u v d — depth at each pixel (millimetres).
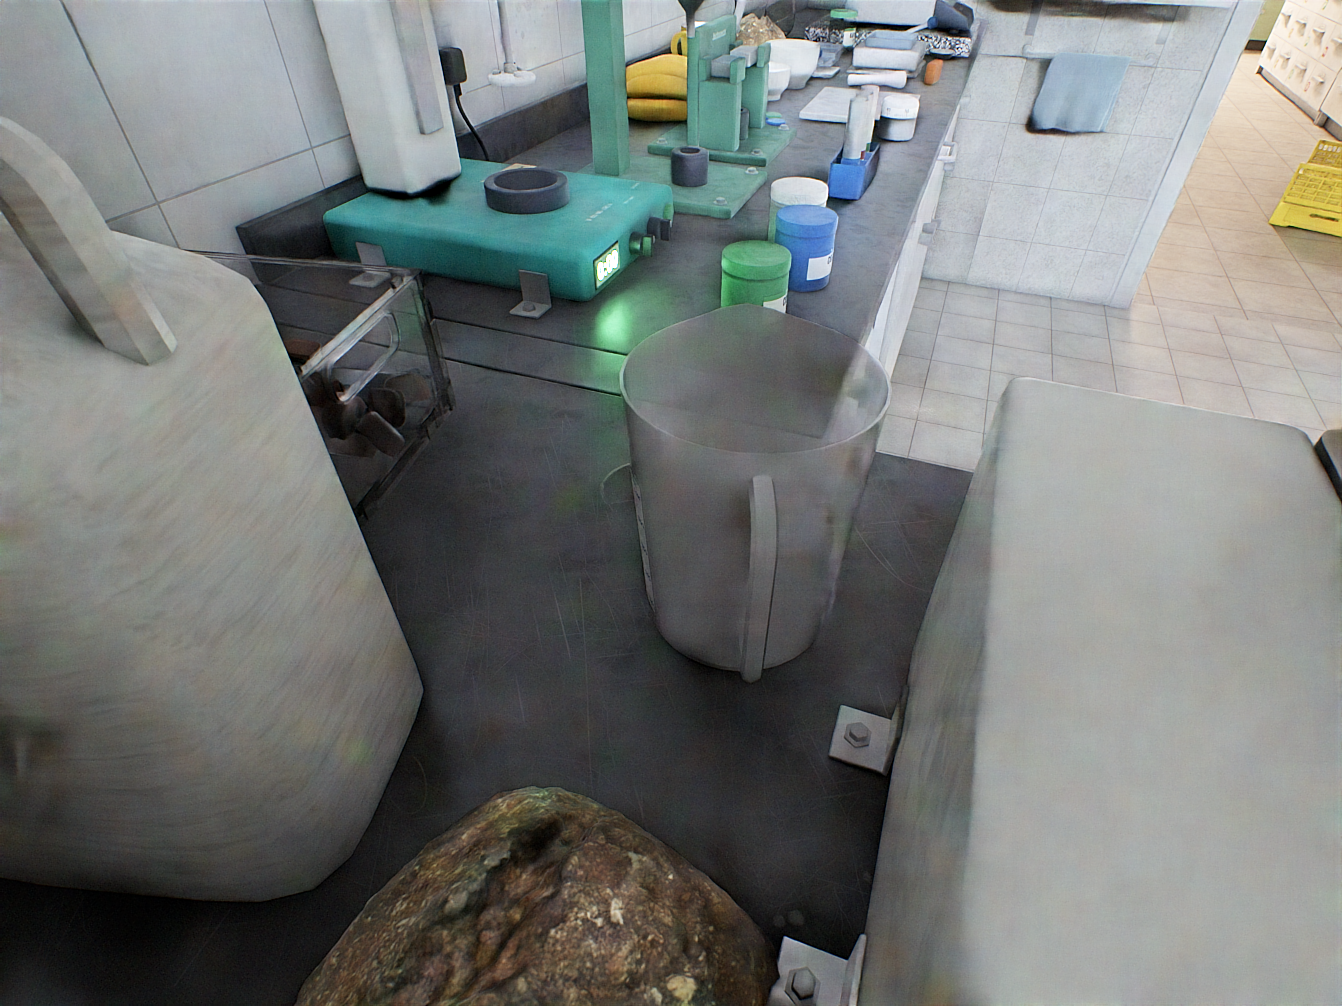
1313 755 156
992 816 146
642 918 238
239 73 708
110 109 612
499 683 394
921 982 157
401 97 741
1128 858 139
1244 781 151
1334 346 2598
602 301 749
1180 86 2332
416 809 340
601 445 559
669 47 1558
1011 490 225
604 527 489
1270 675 172
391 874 318
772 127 1234
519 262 717
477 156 1042
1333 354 2553
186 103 668
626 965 221
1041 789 149
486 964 222
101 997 282
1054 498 220
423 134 776
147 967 290
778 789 350
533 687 392
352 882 315
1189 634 181
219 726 238
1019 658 175
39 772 235
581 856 247
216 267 237
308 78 781
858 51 1665
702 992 230
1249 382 2399
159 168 660
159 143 655
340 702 299
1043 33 2366
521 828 258
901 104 1195
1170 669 173
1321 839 142
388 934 230
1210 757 155
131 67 619
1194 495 222
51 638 191
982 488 265
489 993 204
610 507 504
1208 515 215
